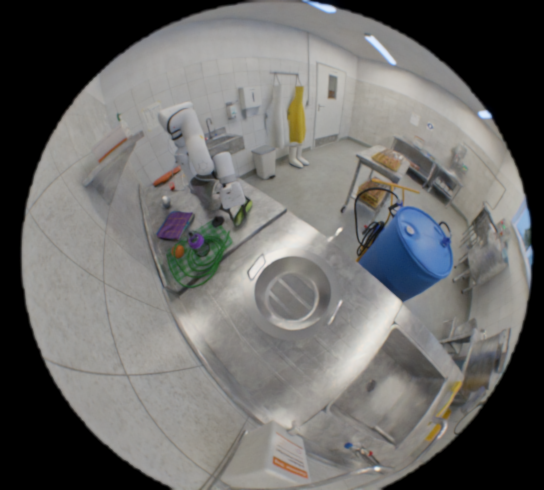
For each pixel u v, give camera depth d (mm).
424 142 1751
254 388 384
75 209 131
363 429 284
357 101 2356
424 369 383
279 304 528
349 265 589
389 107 1883
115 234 324
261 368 421
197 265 618
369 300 510
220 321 503
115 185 310
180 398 169
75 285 96
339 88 1890
